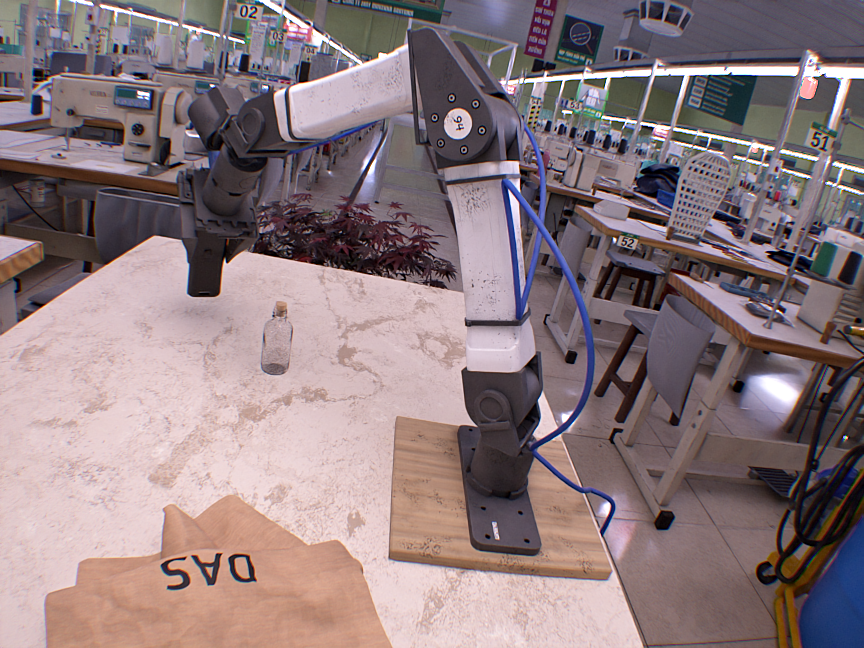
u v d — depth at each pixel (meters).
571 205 3.873
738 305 1.689
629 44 12.991
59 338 0.673
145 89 1.606
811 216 1.374
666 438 2.299
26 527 0.394
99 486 0.465
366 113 0.511
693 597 1.439
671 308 1.715
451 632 0.417
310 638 0.376
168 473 0.508
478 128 0.441
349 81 0.507
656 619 1.344
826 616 1.117
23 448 0.475
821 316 1.638
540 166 0.521
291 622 0.377
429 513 0.526
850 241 3.597
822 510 1.290
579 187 3.861
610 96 26.701
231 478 0.526
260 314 0.884
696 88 11.679
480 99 0.433
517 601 0.461
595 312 2.787
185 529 0.390
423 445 0.629
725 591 1.476
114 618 0.318
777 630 1.270
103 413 0.562
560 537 0.530
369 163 8.080
